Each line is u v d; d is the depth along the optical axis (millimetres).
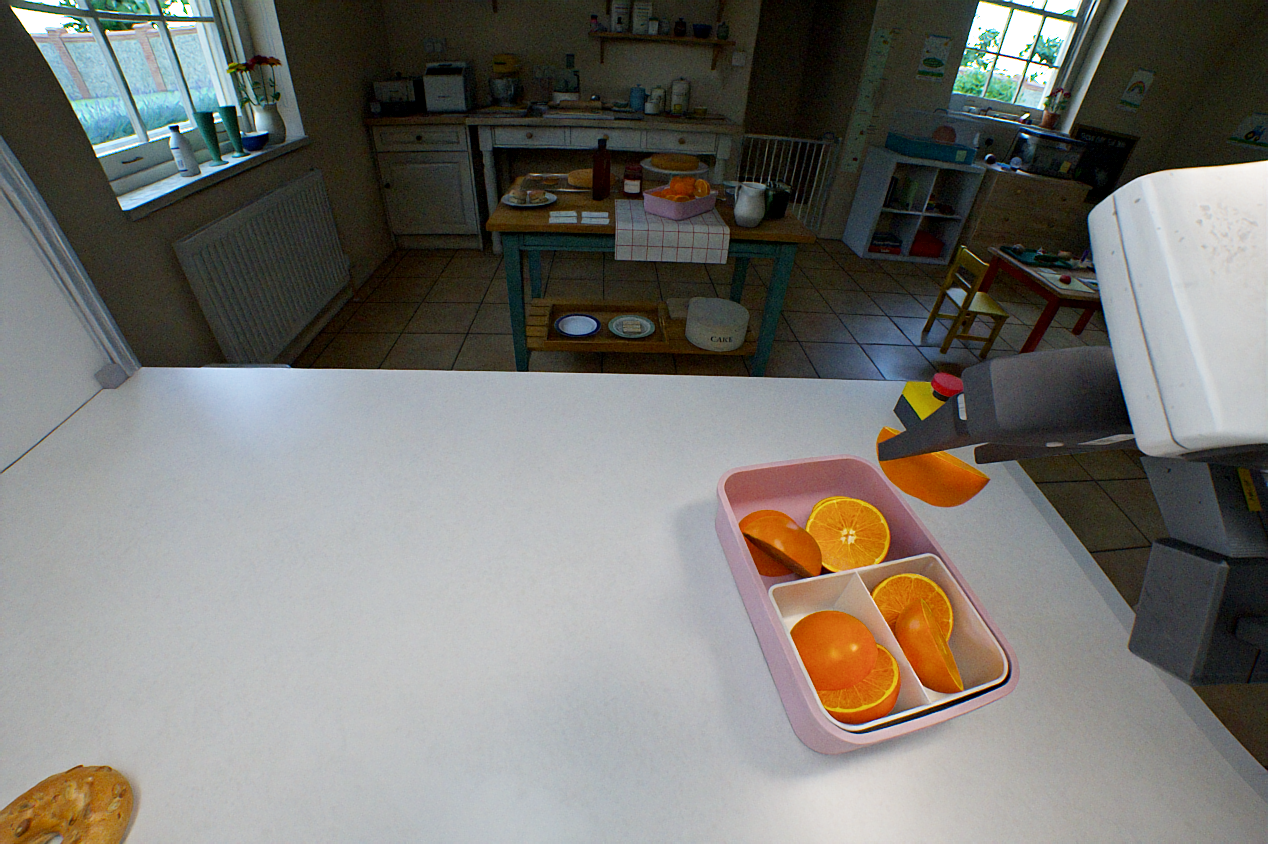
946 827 287
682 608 423
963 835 282
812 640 346
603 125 2728
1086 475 1803
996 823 287
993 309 2365
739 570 416
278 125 1932
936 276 3417
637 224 1550
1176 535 130
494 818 290
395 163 2893
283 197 1909
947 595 380
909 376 2316
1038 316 3011
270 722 321
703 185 1637
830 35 3522
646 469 556
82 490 470
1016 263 2337
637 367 2253
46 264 519
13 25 914
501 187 3567
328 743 315
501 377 683
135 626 361
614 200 1775
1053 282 2156
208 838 257
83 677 322
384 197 3022
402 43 2907
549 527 486
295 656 363
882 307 2919
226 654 356
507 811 294
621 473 550
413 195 3027
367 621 394
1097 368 143
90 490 472
